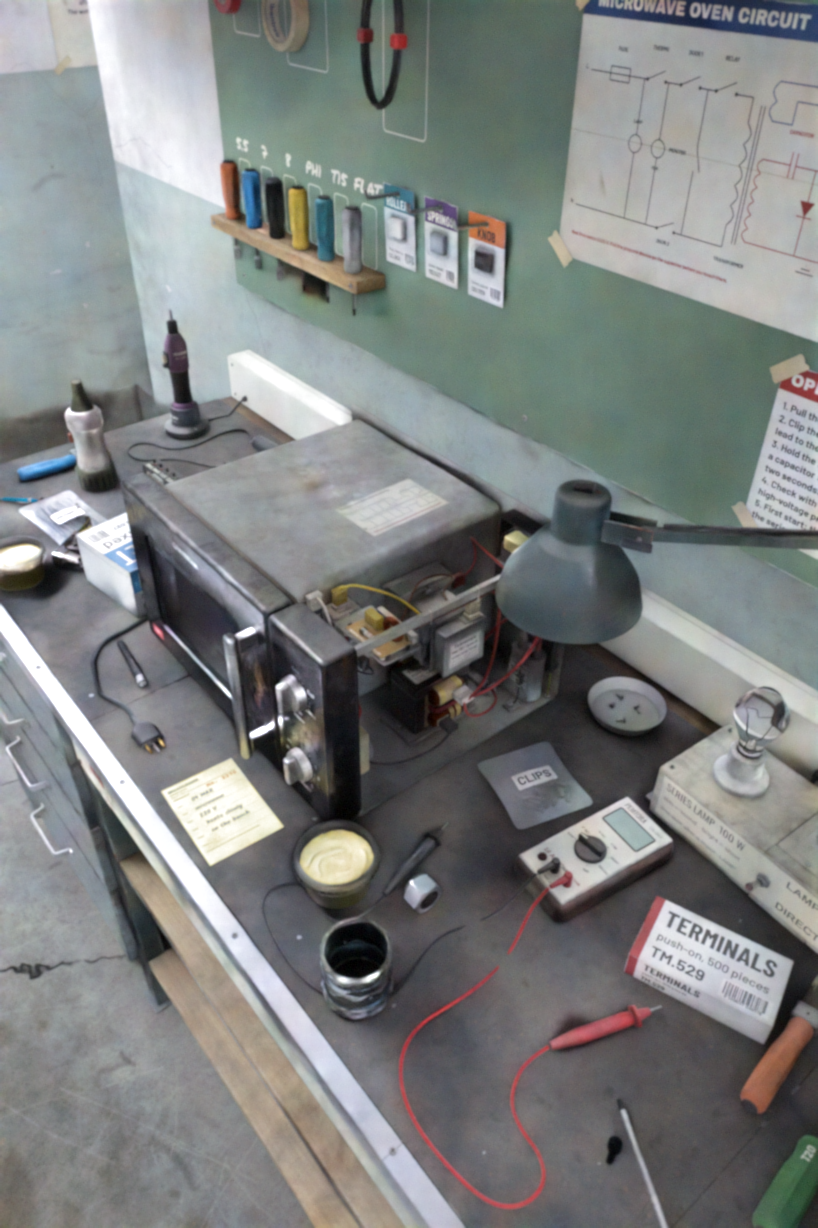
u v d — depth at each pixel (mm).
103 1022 1876
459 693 1208
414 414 1648
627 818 1111
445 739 1210
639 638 1330
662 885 1082
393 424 1711
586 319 1233
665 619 1301
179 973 1781
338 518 1202
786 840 1028
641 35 1016
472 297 1390
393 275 1518
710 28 954
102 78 2094
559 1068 913
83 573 1557
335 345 1763
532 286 1286
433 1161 845
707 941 986
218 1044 1673
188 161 1933
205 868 1093
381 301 1570
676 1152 853
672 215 1071
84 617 1464
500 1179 834
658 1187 830
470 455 1566
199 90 1795
